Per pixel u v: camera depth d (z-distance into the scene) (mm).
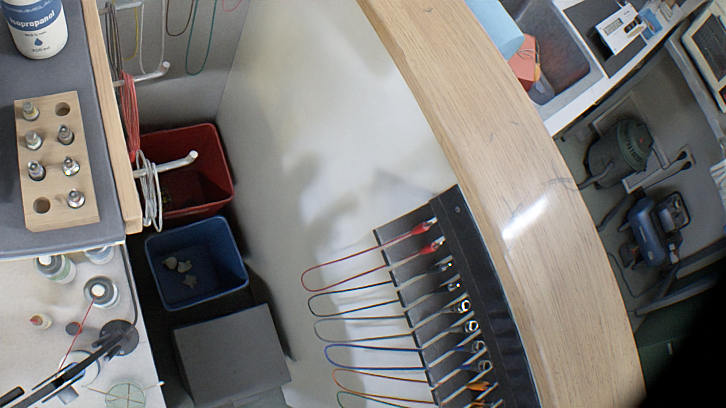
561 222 304
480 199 345
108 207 360
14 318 618
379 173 573
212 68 1206
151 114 1336
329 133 719
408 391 443
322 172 755
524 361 246
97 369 499
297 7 785
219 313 1240
